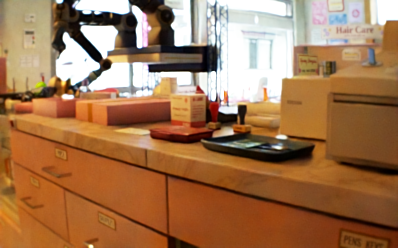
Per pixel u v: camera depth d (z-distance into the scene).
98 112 1.033
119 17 2.187
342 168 0.544
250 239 0.567
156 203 0.717
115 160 0.802
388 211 0.411
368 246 0.432
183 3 5.096
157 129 0.815
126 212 0.791
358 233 0.441
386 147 0.490
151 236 0.739
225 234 0.602
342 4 6.469
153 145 0.742
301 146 0.670
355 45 3.813
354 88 0.531
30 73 3.877
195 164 0.631
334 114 0.544
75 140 0.912
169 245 0.709
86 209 0.915
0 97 1.681
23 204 1.248
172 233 0.693
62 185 0.998
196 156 0.646
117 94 1.650
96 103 1.057
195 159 0.631
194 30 5.423
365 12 6.105
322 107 0.741
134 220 0.789
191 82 5.484
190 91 5.074
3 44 3.646
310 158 0.614
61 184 1.001
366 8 6.081
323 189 0.472
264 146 0.703
